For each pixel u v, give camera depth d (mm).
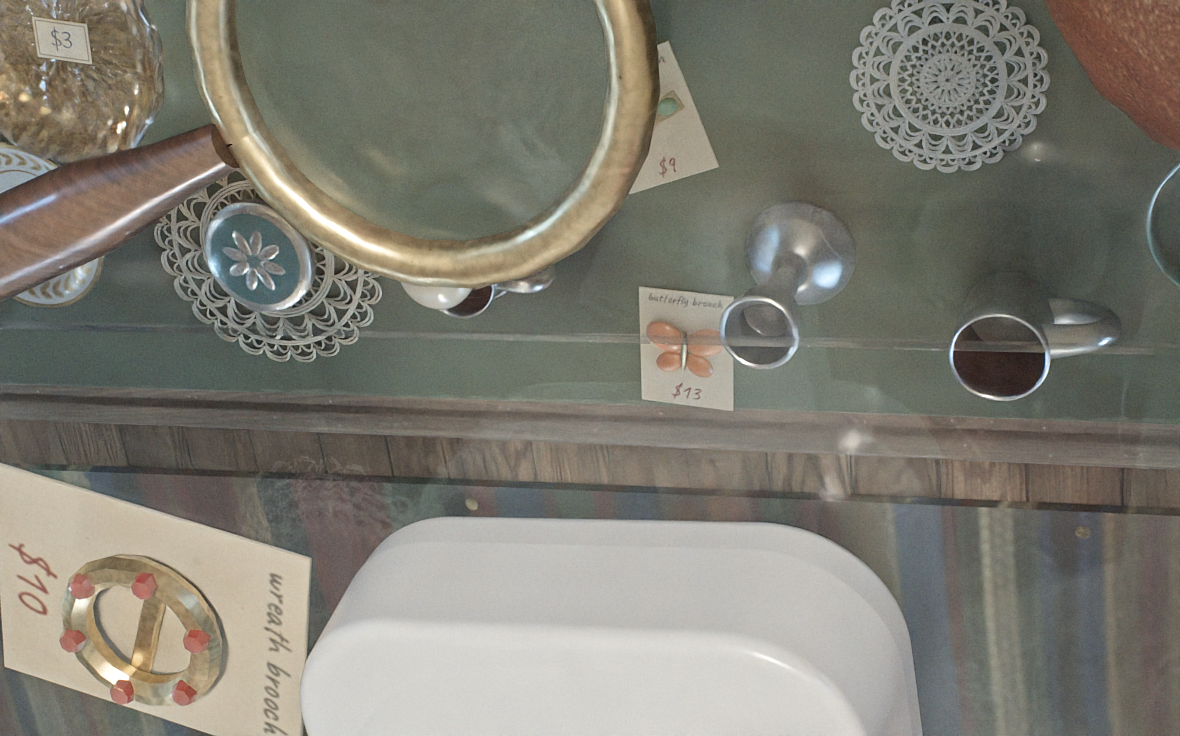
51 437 1607
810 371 884
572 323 915
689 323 891
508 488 1464
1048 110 784
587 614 267
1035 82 779
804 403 893
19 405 1076
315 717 288
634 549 279
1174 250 775
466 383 954
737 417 918
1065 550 1324
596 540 283
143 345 1014
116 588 336
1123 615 1335
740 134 836
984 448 881
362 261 275
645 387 918
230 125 271
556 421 956
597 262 893
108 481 1604
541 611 270
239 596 327
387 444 1489
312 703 287
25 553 340
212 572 327
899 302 850
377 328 956
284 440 1522
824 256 833
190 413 1036
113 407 1053
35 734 1800
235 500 1566
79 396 1082
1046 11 765
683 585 268
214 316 987
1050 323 800
